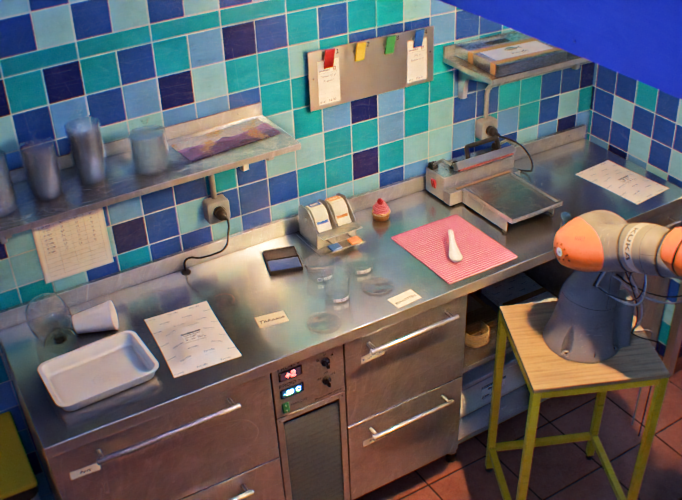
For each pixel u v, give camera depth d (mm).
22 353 2417
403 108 2969
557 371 2487
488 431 3076
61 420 2177
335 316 2534
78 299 2611
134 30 2329
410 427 2874
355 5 2671
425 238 2881
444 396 2874
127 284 2683
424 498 3074
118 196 2244
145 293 2660
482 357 2970
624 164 3315
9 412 2608
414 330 2651
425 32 2834
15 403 2680
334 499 2855
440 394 2875
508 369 3219
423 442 2954
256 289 2663
